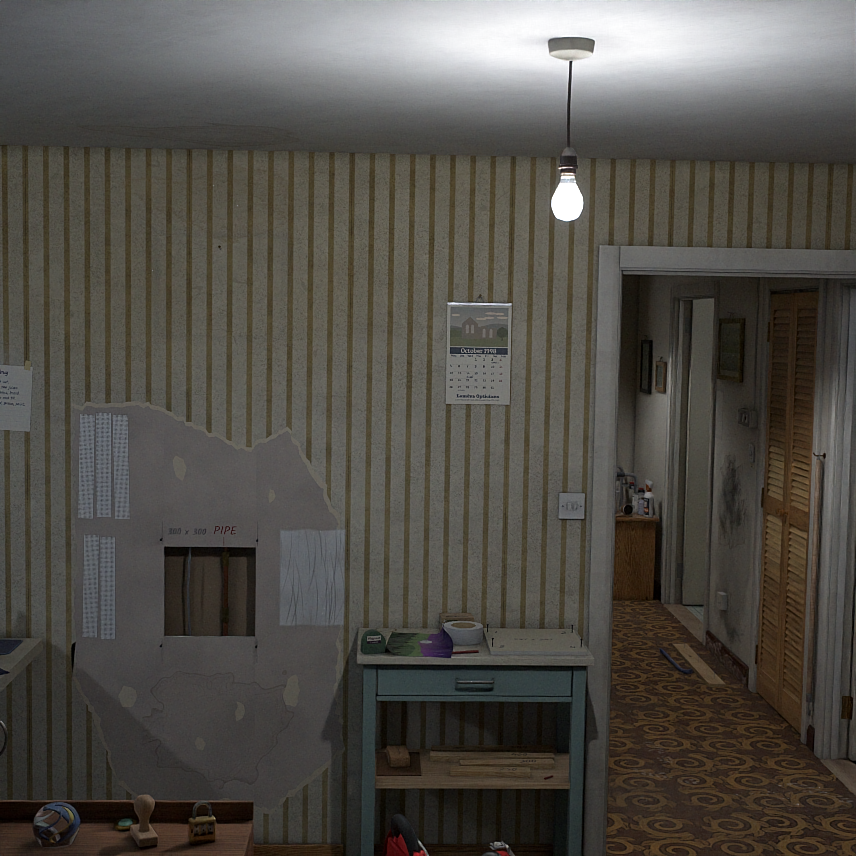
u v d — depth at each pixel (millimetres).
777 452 6411
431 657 3988
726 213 4312
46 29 2496
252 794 4409
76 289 4251
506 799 4445
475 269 4296
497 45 2570
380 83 3003
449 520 4360
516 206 4284
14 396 4270
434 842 4447
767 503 6550
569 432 4351
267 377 4298
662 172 4293
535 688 4035
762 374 6605
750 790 5292
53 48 2673
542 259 4301
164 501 4318
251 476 4322
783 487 6297
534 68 2796
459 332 4306
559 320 4320
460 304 4298
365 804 4042
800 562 6041
